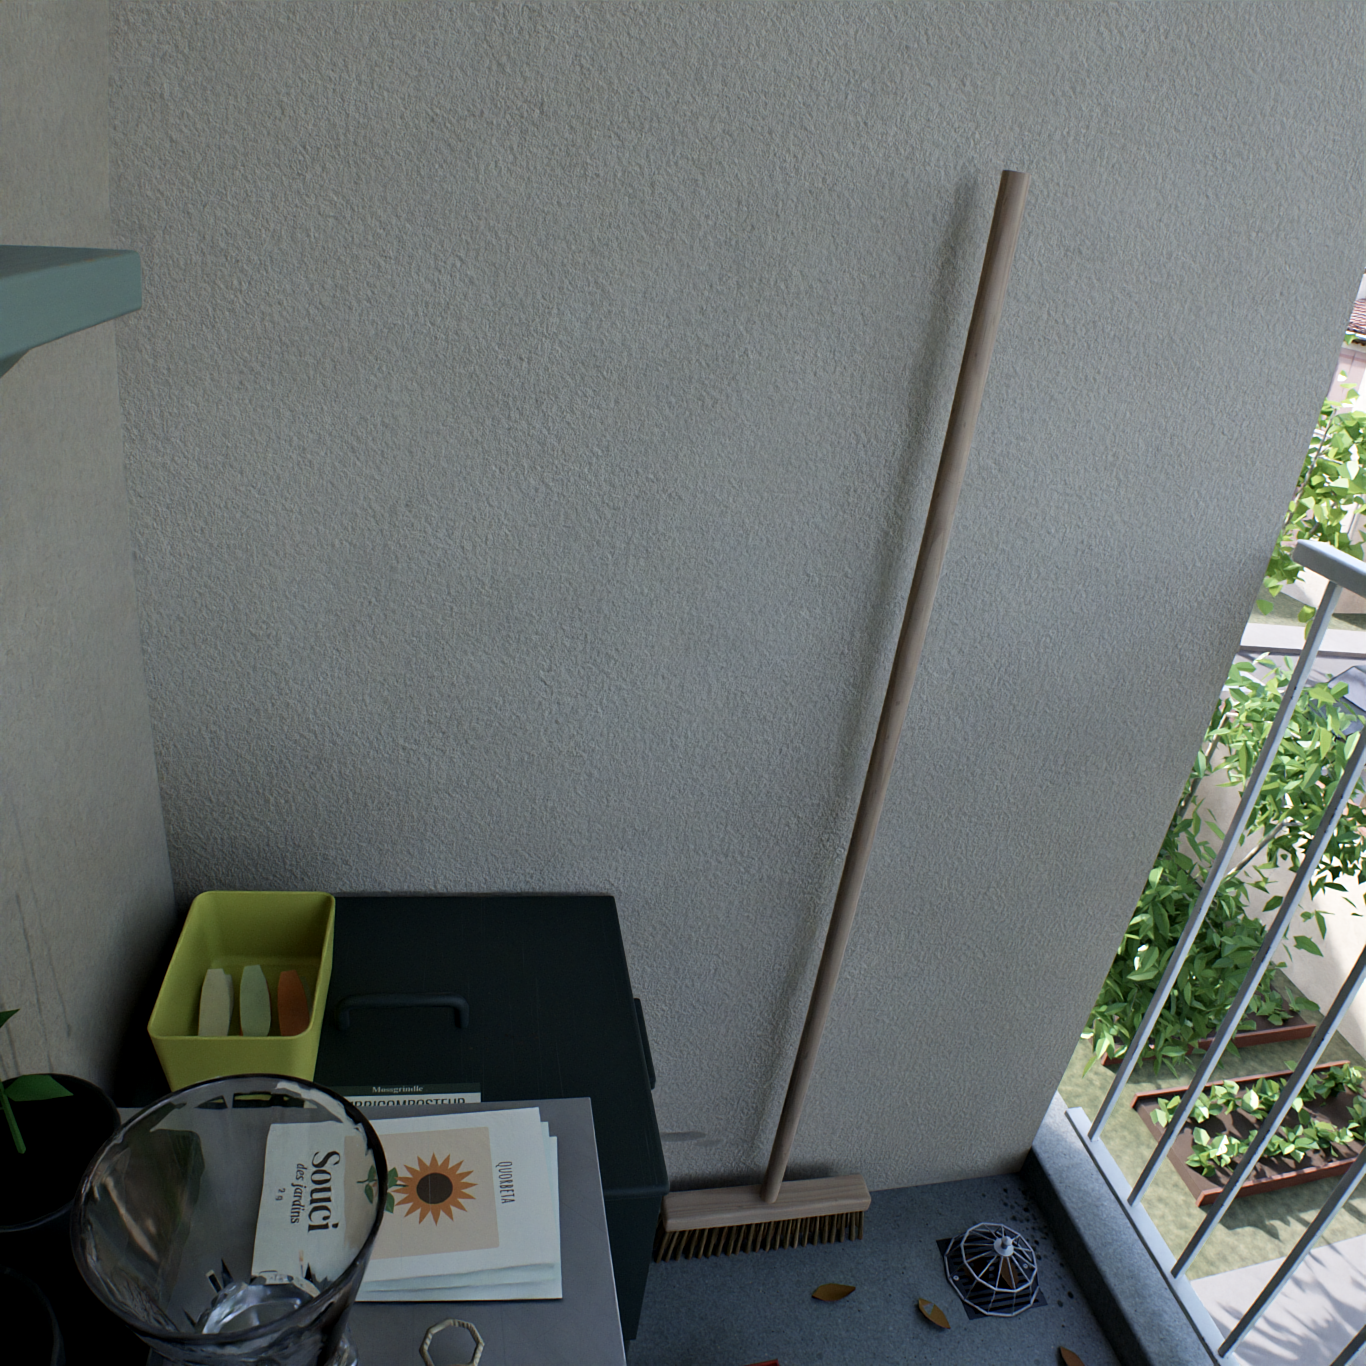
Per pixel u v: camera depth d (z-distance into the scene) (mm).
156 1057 727
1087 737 1055
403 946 888
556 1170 438
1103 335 852
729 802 995
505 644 870
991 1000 1215
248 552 788
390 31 644
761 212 751
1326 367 912
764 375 810
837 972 1052
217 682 831
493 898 969
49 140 541
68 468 628
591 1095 767
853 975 1143
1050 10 720
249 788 881
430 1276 378
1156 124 776
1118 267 827
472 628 857
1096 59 743
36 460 576
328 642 836
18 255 235
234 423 741
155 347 704
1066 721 1038
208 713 841
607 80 687
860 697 971
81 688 672
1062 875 1141
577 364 776
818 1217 1242
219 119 645
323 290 712
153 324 696
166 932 889
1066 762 1064
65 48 541
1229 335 876
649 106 701
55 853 630
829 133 734
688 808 988
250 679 836
